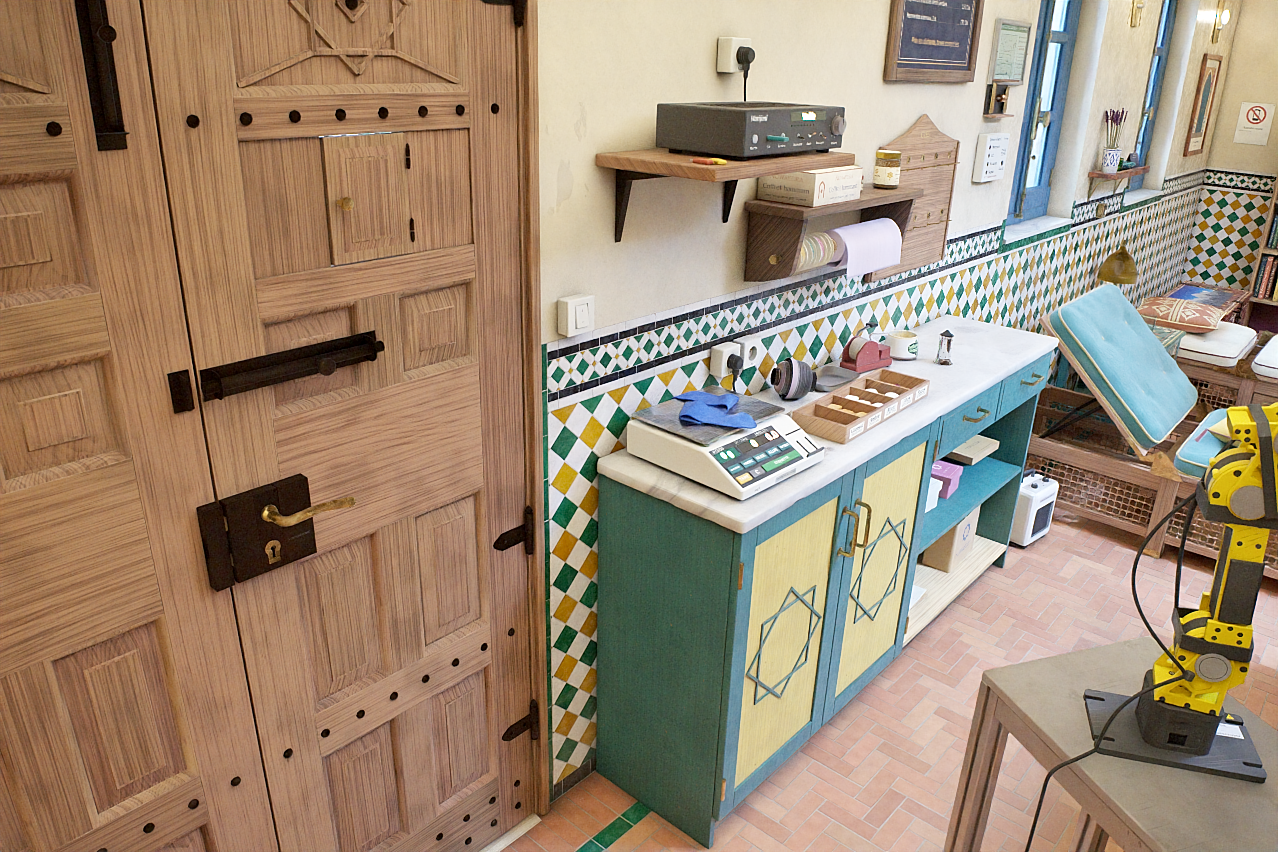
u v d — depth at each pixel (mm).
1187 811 1074
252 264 1323
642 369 2069
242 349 1347
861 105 2471
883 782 2354
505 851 2116
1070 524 3719
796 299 2486
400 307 1553
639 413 2014
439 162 1524
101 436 1235
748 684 2022
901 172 2702
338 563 1593
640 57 1799
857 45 2376
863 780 2360
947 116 2880
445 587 1798
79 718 1315
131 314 1213
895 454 2272
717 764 2038
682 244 2057
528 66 1579
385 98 1410
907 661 2840
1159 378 3684
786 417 2068
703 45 1929
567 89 1682
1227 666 1095
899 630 2649
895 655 2683
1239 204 5950
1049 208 4129
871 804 2282
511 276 1703
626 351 2010
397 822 1884
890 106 2591
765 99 2142
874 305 2844
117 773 1375
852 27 2336
